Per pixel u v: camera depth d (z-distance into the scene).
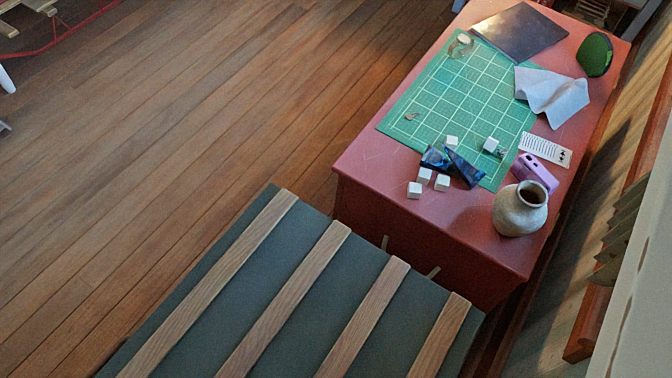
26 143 1.604
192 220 1.495
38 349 1.251
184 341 0.770
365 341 0.793
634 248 0.224
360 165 1.018
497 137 1.088
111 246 1.426
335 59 1.948
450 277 1.081
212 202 1.536
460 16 1.327
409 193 0.966
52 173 1.548
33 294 1.329
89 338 1.277
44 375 1.218
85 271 1.377
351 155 1.031
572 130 1.123
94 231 1.448
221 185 1.574
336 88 1.858
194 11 2.043
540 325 1.038
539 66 1.234
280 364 0.763
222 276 0.827
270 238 0.884
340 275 0.854
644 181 0.665
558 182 0.959
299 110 1.781
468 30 1.296
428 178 0.982
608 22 2.051
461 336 0.811
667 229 0.220
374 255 0.881
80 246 1.418
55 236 1.429
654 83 1.286
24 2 1.784
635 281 0.205
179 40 1.937
